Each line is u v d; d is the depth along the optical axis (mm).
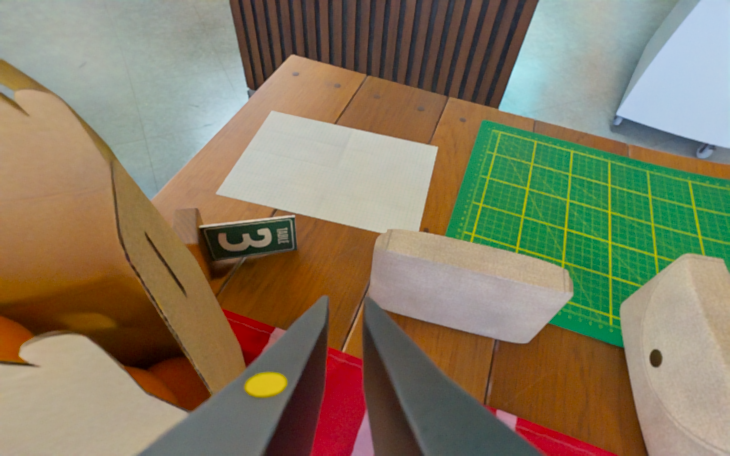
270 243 407
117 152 1537
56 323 239
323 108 578
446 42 1258
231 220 444
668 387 311
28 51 1834
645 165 553
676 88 1649
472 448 53
